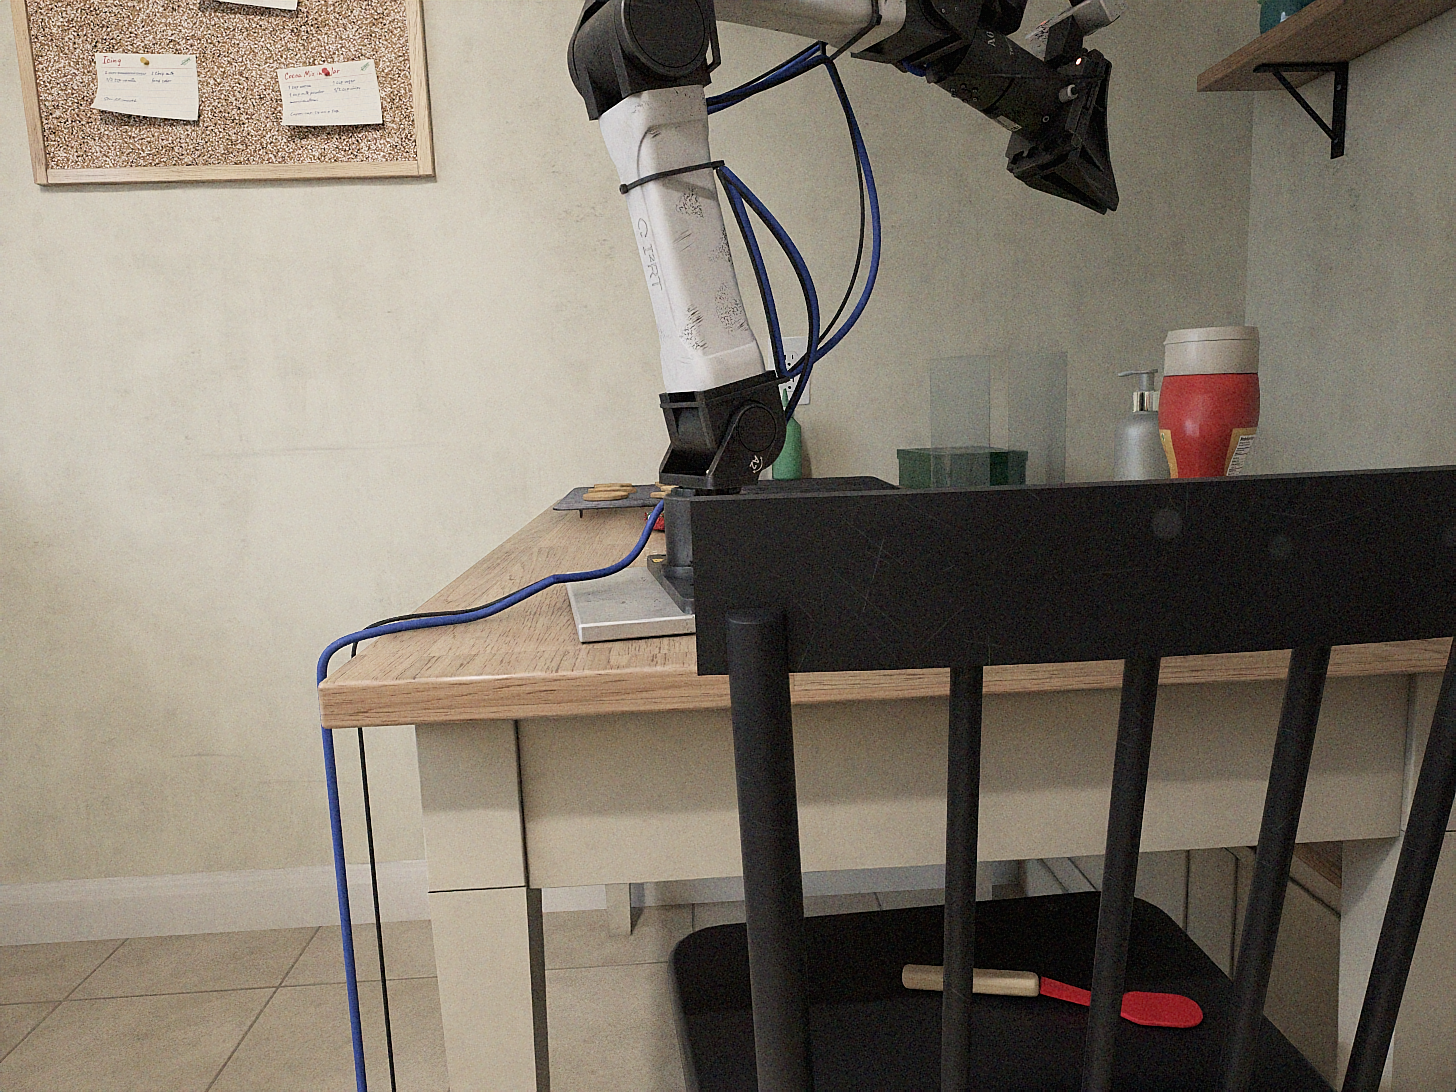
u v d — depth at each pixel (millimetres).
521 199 1563
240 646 1640
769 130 1570
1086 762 608
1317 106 1450
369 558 1631
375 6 1497
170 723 1652
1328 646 367
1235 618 350
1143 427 991
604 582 733
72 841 1671
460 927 594
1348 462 1416
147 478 1592
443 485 1621
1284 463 1566
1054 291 1632
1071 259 1626
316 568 1628
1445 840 623
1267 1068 626
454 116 1540
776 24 693
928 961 760
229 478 1600
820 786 600
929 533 339
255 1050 1371
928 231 1606
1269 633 352
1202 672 555
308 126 1516
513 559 951
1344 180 1399
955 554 340
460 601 745
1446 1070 650
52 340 1554
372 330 1579
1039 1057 644
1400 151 1290
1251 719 610
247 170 1514
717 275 660
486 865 589
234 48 1494
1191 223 1629
